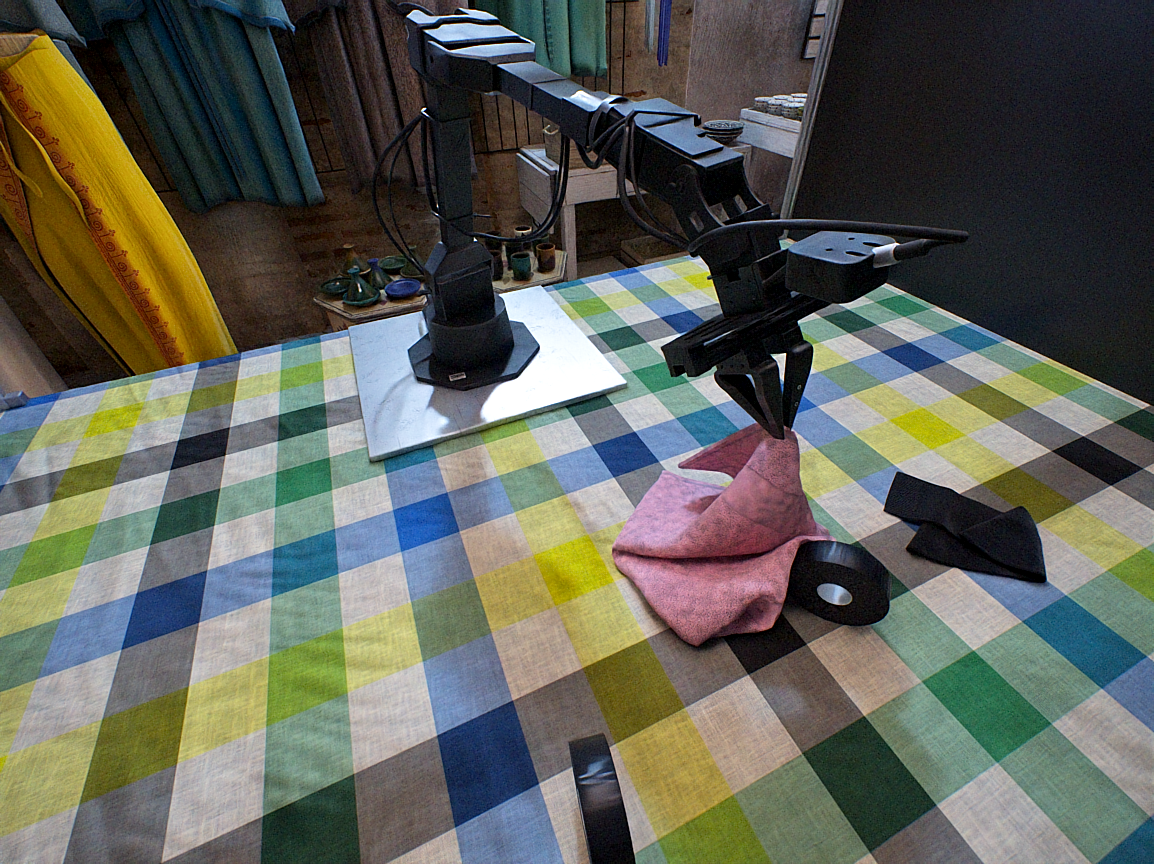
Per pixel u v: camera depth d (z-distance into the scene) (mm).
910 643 452
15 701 438
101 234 1252
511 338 812
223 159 1797
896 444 649
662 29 2025
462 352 756
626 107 388
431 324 754
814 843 348
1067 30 664
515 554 539
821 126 1036
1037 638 452
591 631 470
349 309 1538
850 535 544
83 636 483
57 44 1459
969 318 877
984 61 755
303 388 788
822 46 968
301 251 2297
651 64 2291
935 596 486
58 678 452
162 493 624
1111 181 666
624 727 408
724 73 2582
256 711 426
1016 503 570
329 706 427
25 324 2078
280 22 1560
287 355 865
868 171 970
